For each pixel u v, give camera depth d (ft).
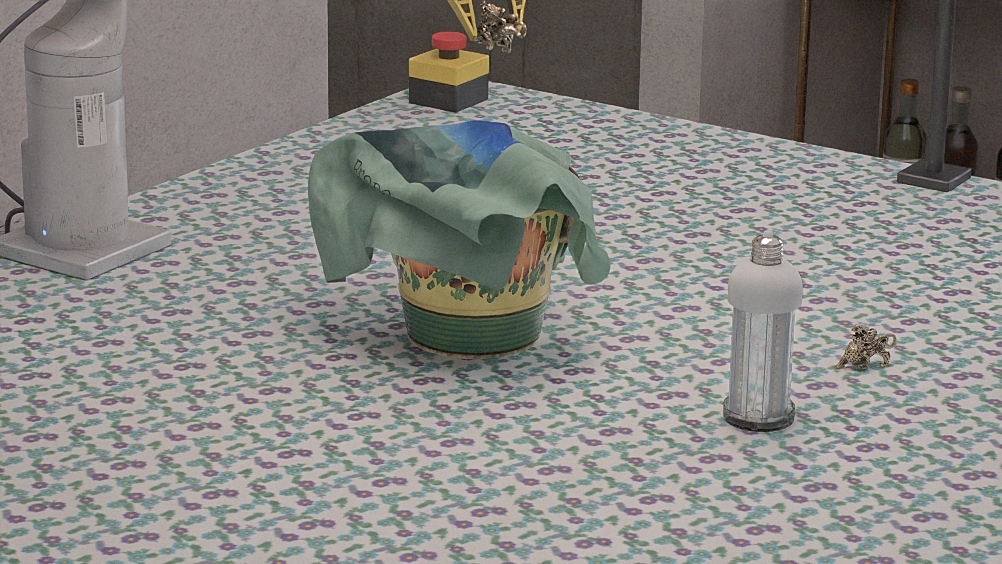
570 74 15.410
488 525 6.464
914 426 7.084
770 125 15.296
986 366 7.501
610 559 6.297
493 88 10.137
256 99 11.153
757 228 8.615
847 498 6.644
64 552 6.290
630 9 15.045
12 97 9.894
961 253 8.412
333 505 6.560
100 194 8.121
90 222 8.135
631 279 8.139
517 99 9.999
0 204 9.961
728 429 7.047
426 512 6.530
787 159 9.331
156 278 8.086
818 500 6.630
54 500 6.564
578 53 15.335
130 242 8.234
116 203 8.177
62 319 7.745
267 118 11.245
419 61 9.842
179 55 10.666
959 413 7.174
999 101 16.044
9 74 9.855
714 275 8.184
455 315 7.428
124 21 8.003
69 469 6.741
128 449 6.865
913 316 7.871
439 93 9.831
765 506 6.592
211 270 8.160
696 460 6.852
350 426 7.029
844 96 16.063
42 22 9.947
